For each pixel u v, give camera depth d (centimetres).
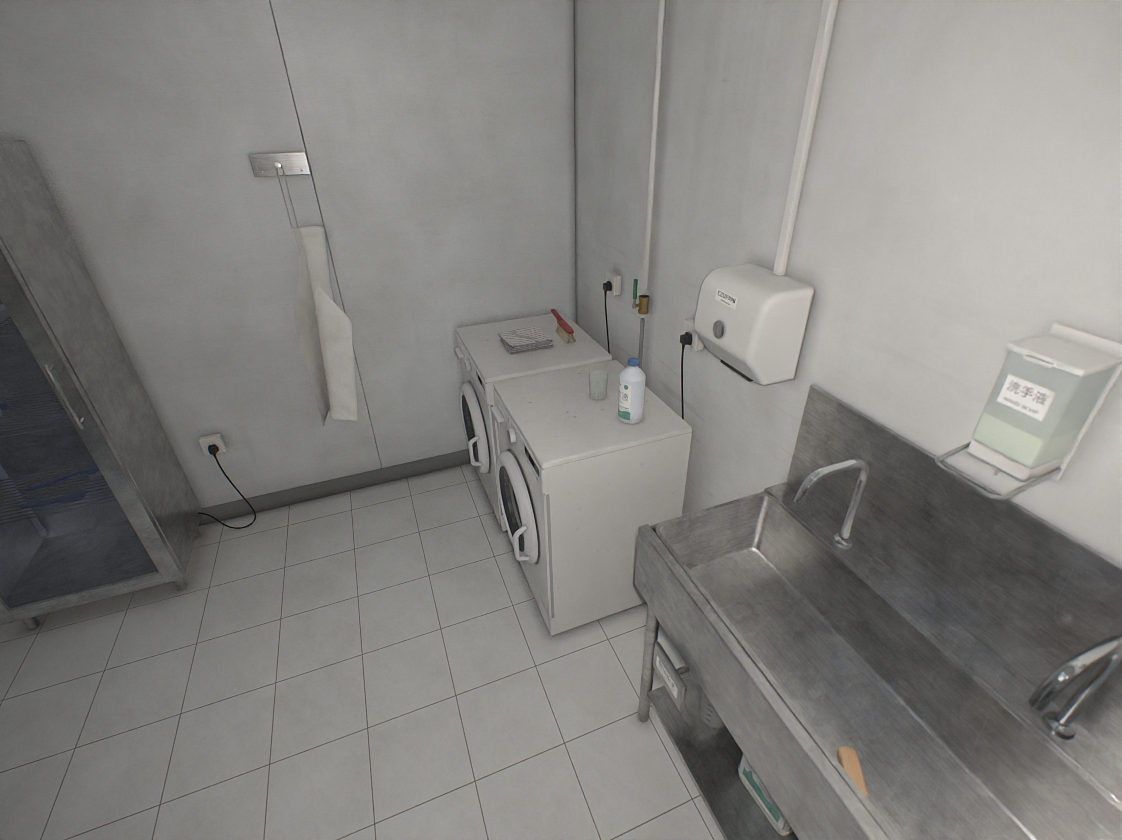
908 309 111.8
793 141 130.8
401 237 239.1
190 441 246.6
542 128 239.7
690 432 185.1
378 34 202.2
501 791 164.6
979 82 91.5
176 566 221.3
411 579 236.9
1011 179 90.0
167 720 184.2
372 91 209.8
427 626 215.9
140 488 204.8
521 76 226.8
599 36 207.7
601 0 200.9
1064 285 86.1
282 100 200.7
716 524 149.6
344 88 206.1
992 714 101.3
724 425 182.2
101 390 192.0
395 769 170.2
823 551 135.1
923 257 106.6
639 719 182.8
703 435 195.9
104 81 180.7
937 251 103.8
